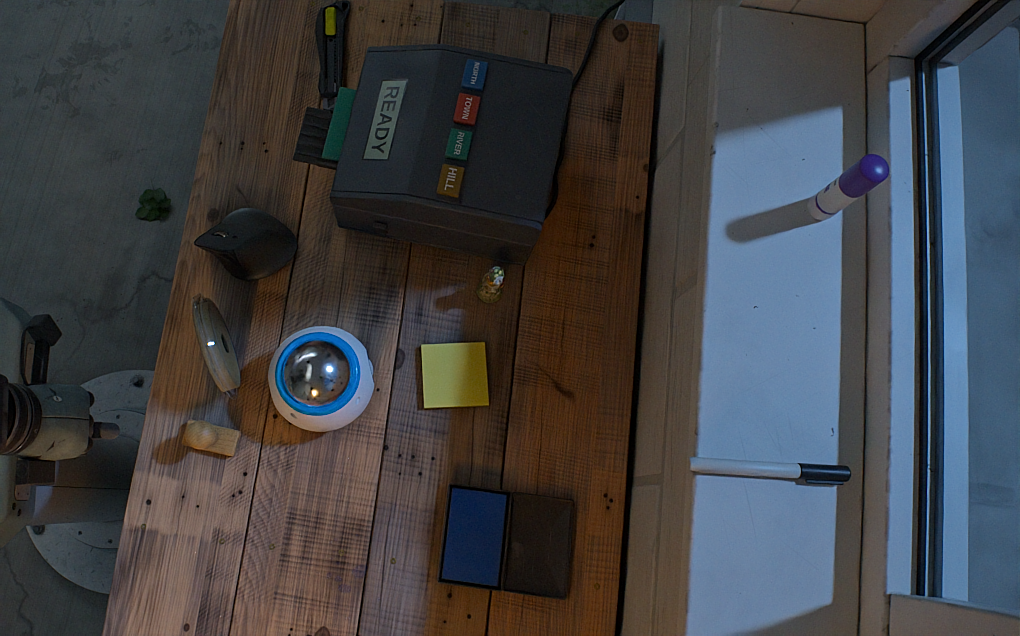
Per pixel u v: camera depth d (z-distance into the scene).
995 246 0.763
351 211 0.959
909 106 0.741
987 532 0.705
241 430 0.981
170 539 0.954
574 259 1.027
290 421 0.923
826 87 0.783
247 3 1.108
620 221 1.038
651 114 1.070
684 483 0.792
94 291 1.948
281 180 1.051
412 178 0.892
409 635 0.930
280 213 1.042
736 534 0.693
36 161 2.022
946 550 0.655
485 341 1.004
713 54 0.802
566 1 2.115
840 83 0.784
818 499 0.699
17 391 0.673
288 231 1.026
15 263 1.964
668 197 0.986
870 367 0.719
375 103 0.940
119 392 1.848
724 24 0.798
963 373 0.687
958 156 0.730
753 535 0.692
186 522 0.958
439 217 0.913
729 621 0.677
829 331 0.731
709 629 0.676
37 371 0.720
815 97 0.781
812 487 0.701
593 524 0.956
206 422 0.916
